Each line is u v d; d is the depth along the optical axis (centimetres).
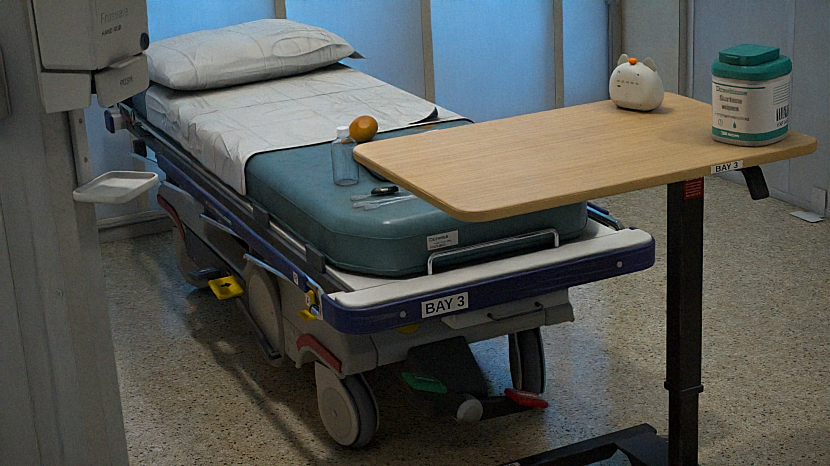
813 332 393.3
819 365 372.8
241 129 379.9
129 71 202.7
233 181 366.0
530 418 352.5
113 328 424.7
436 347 328.0
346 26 520.4
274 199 339.5
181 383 384.2
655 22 550.0
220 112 399.6
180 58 421.8
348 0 517.9
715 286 429.9
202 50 423.8
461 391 322.6
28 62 203.5
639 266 316.7
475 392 324.1
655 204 508.5
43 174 209.1
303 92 418.1
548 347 393.3
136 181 212.0
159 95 428.6
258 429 355.2
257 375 386.3
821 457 325.9
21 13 201.1
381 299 291.8
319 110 395.1
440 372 324.2
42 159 208.3
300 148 359.8
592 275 311.7
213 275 397.7
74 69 195.4
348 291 301.7
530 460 316.0
